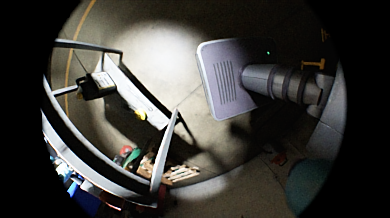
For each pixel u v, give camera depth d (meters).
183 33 0.555
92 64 0.536
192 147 1.076
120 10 0.369
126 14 0.405
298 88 0.144
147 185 0.192
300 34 0.456
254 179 1.068
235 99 0.512
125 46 0.540
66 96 0.599
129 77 0.664
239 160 1.372
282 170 0.809
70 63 0.432
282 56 0.622
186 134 0.970
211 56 0.404
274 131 1.123
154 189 0.190
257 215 0.524
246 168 1.354
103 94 0.380
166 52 0.611
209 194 1.364
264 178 0.951
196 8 0.460
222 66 0.428
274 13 0.412
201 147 1.087
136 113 0.550
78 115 0.779
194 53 0.630
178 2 0.425
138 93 0.527
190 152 1.123
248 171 1.275
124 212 1.746
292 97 0.176
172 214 1.248
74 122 0.838
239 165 1.485
